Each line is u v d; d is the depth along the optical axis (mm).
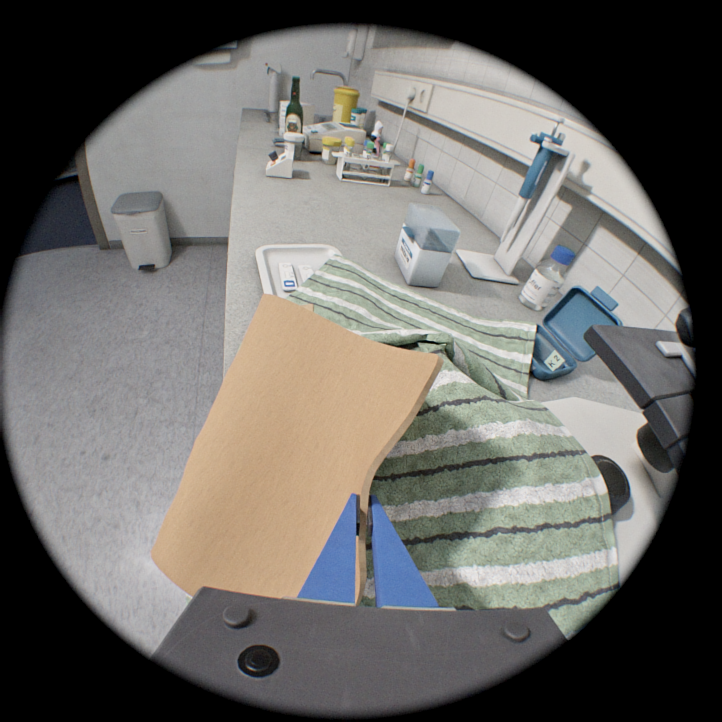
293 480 211
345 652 55
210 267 1977
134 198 1640
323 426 222
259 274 436
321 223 585
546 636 56
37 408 1126
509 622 60
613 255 452
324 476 209
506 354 391
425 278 472
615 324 357
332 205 659
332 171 846
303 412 228
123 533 912
